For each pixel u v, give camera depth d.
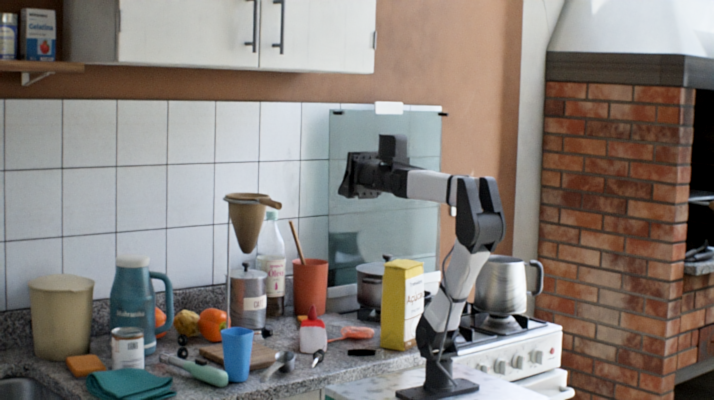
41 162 2.254
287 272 2.814
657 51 3.206
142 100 2.430
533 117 3.555
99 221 2.378
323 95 2.848
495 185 1.951
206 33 2.190
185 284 2.575
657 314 3.257
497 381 2.164
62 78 2.276
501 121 3.428
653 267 3.262
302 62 2.392
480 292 2.772
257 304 2.520
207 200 2.596
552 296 3.605
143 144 2.443
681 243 3.249
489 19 3.328
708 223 3.810
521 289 2.760
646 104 3.255
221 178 2.620
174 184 2.519
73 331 2.156
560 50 3.517
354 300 2.922
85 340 2.192
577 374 3.532
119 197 2.410
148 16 2.082
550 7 3.562
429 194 2.032
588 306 3.481
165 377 1.985
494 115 3.398
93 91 2.337
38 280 2.170
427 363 2.047
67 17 2.235
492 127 3.397
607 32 3.398
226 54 2.235
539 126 3.585
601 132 3.399
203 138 2.566
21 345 2.249
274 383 2.081
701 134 3.823
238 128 2.641
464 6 3.232
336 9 2.450
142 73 2.427
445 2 3.166
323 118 2.847
